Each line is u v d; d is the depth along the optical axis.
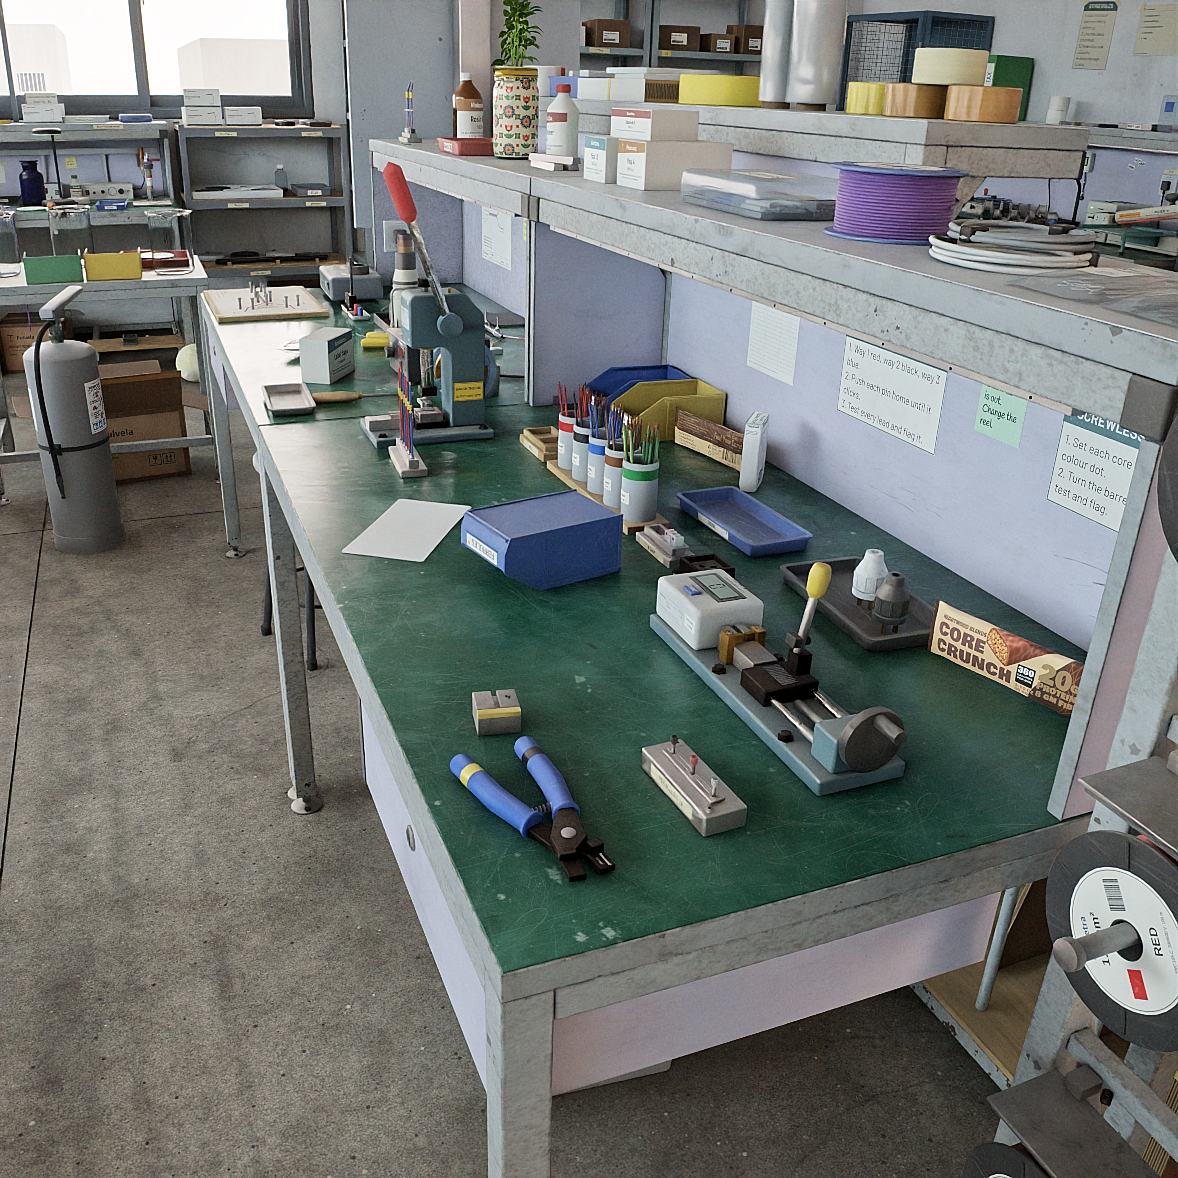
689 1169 1.460
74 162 5.289
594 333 1.993
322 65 5.573
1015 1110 0.875
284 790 2.223
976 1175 0.907
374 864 2.022
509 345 2.471
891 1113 1.549
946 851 0.861
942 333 0.956
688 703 1.060
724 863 0.842
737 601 1.127
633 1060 0.883
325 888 1.957
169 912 1.885
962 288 0.923
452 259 3.186
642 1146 1.491
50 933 1.825
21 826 2.084
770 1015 0.926
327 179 5.814
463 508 1.520
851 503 1.559
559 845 0.830
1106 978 0.743
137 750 2.336
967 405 1.308
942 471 1.367
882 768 0.940
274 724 2.449
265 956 1.799
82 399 3.110
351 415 1.927
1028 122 5.095
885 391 1.450
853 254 1.069
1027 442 1.224
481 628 1.192
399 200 1.610
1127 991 0.726
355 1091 1.560
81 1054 1.598
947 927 0.969
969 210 5.040
